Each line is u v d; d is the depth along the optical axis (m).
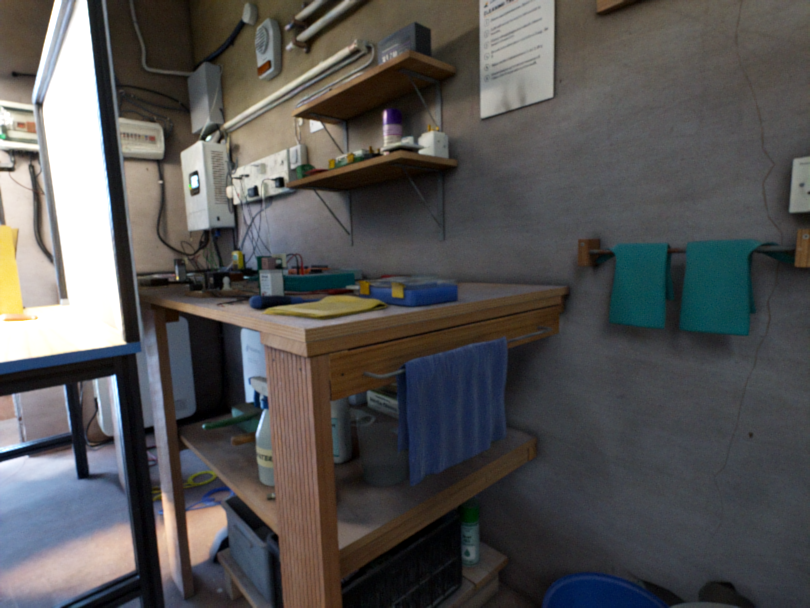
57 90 1.518
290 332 0.599
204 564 1.433
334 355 0.604
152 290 1.371
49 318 1.504
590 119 0.970
